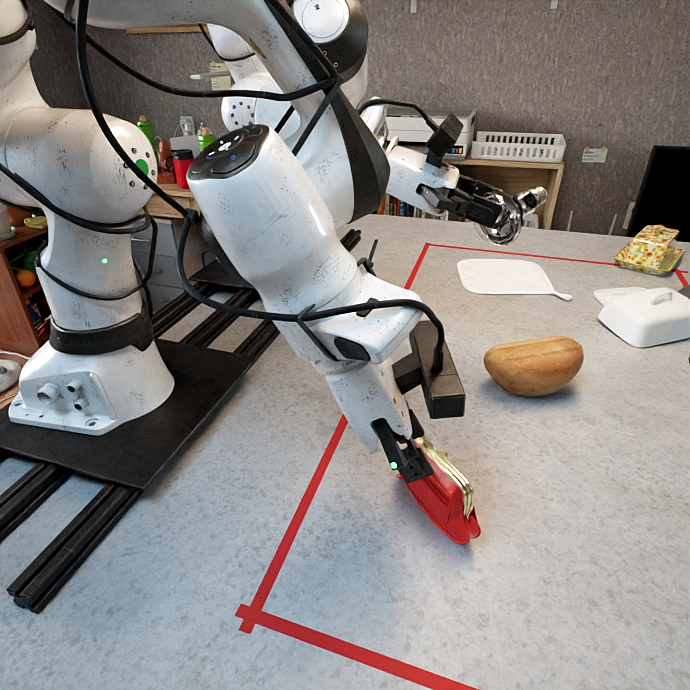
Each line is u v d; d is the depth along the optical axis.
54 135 0.481
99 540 0.549
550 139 2.031
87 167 0.478
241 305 0.998
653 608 0.481
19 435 0.652
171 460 0.660
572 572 0.515
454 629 0.467
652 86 1.877
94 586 0.508
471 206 0.631
